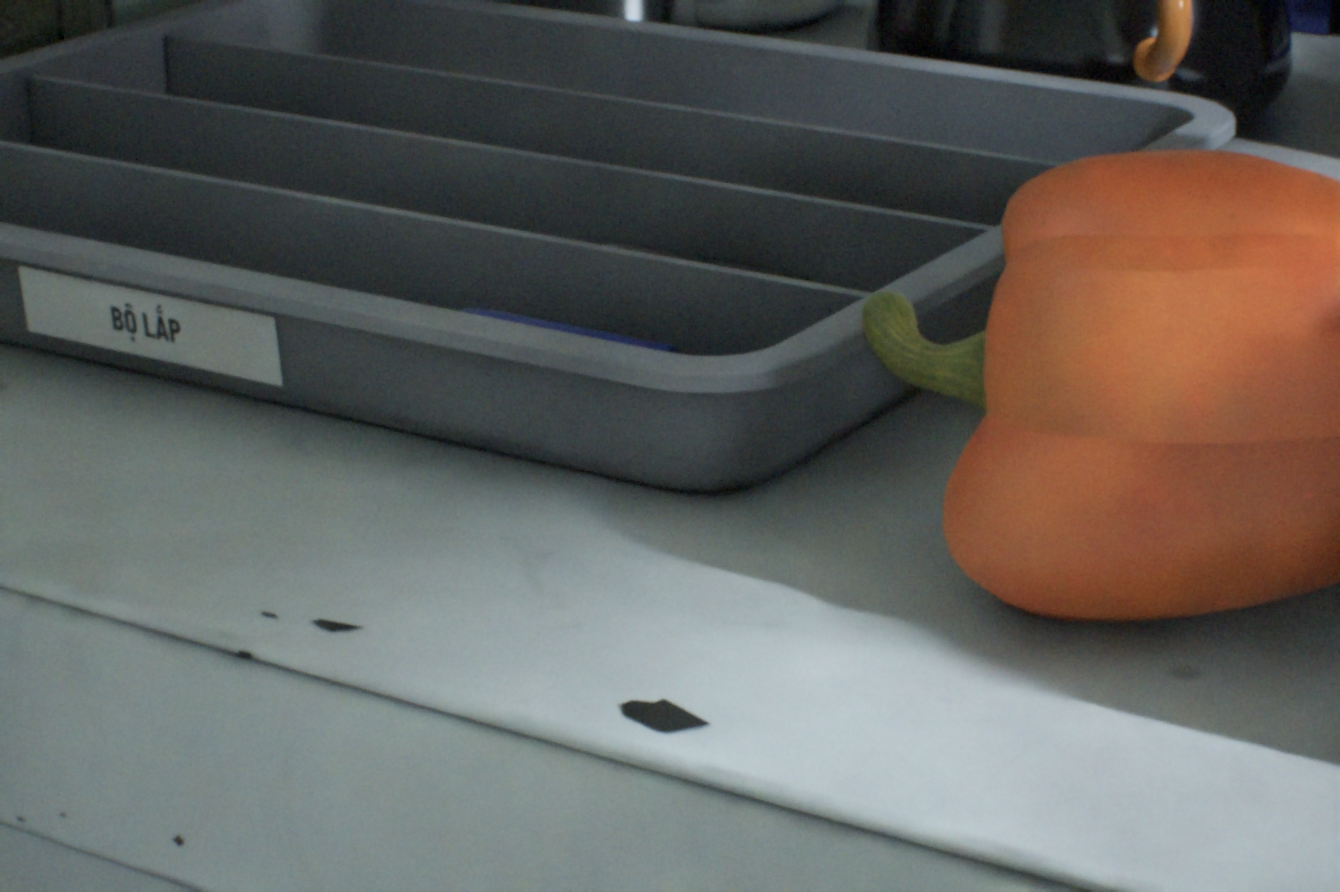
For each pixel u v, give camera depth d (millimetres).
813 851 458
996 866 442
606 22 813
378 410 598
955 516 506
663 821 472
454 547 547
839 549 545
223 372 617
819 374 572
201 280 601
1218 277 480
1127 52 779
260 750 516
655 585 530
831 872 457
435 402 589
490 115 767
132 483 578
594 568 537
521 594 527
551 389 571
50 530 556
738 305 611
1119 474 487
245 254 680
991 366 498
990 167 694
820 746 470
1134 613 500
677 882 474
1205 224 492
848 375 583
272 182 741
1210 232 491
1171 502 486
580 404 569
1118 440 487
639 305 625
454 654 503
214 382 622
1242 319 476
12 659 544
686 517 560
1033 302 491
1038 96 747
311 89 796
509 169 701
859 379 588
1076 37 780
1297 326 475
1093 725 476
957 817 447
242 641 511
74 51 792
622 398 562
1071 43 781
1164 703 483
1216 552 489
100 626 529
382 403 597
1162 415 482
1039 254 499
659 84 805
